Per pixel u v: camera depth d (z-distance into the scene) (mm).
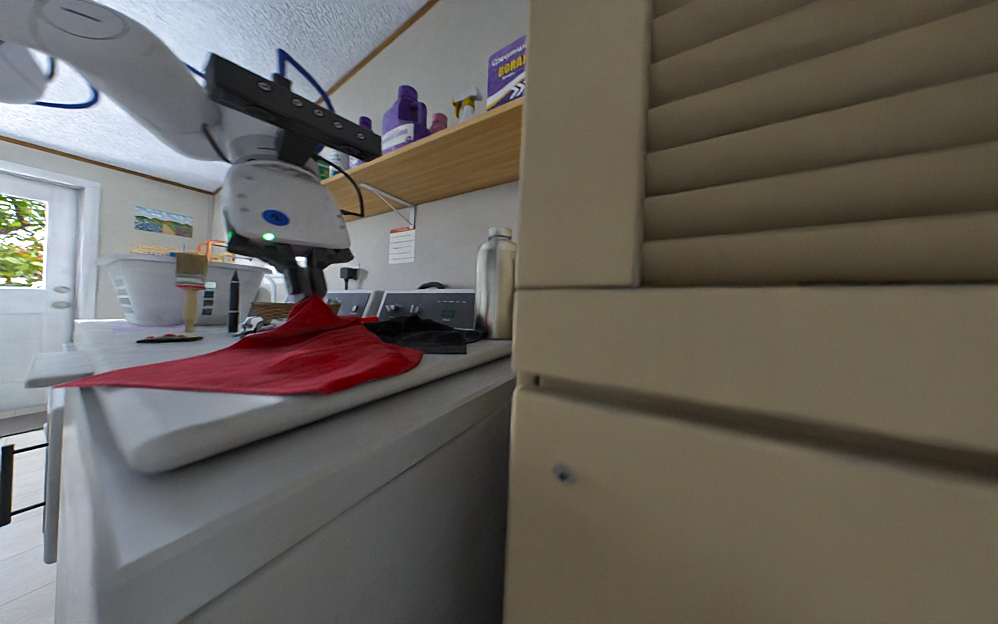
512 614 117
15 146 1632
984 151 60
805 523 73
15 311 1698
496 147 642
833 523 70
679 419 91
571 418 106
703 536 84
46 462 530
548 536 110
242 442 133
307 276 258
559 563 107
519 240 118
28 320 1736
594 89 103
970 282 113
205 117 262
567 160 107
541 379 128
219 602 94
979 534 59
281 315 730
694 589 85
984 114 62
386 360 216
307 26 1085
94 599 86
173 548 84
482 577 256
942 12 67
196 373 201
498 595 288
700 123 90
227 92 184
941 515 62
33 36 184
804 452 74
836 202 74
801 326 73
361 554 142
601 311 99
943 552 62
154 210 2099
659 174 95
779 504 76
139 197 2036
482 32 892
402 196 952
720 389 81
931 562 62
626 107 97
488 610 269
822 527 71
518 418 118
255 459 130
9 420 1573
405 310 844
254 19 1054
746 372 78
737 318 80
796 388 73
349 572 136
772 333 76
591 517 101
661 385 89
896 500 65
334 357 237
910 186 67
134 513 96
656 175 96
